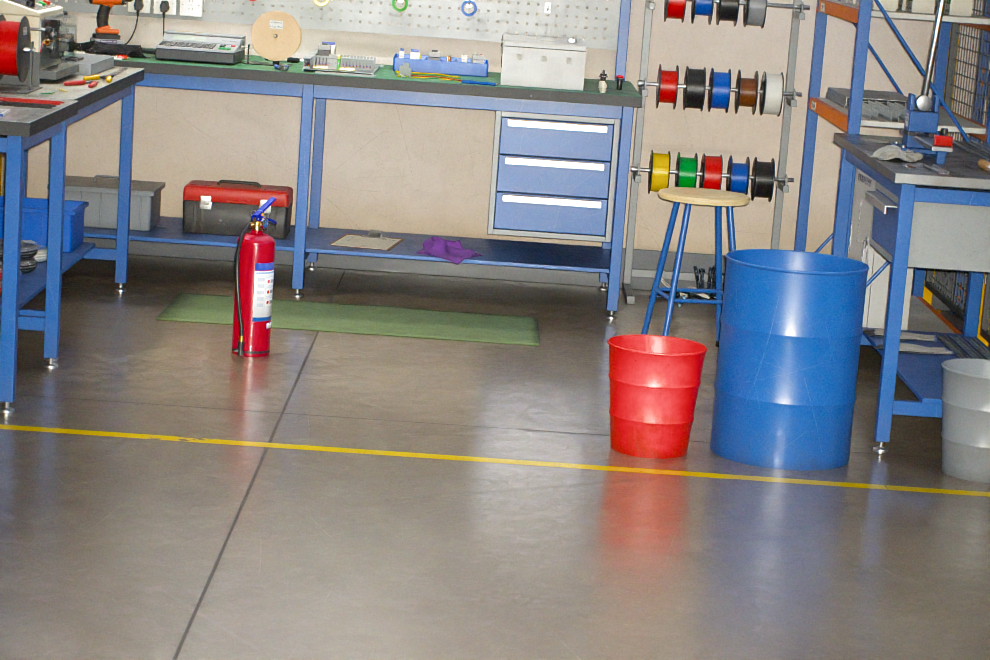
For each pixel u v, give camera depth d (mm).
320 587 4909
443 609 4816
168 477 5739
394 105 9084
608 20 8969
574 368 7494
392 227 9171
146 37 9040
